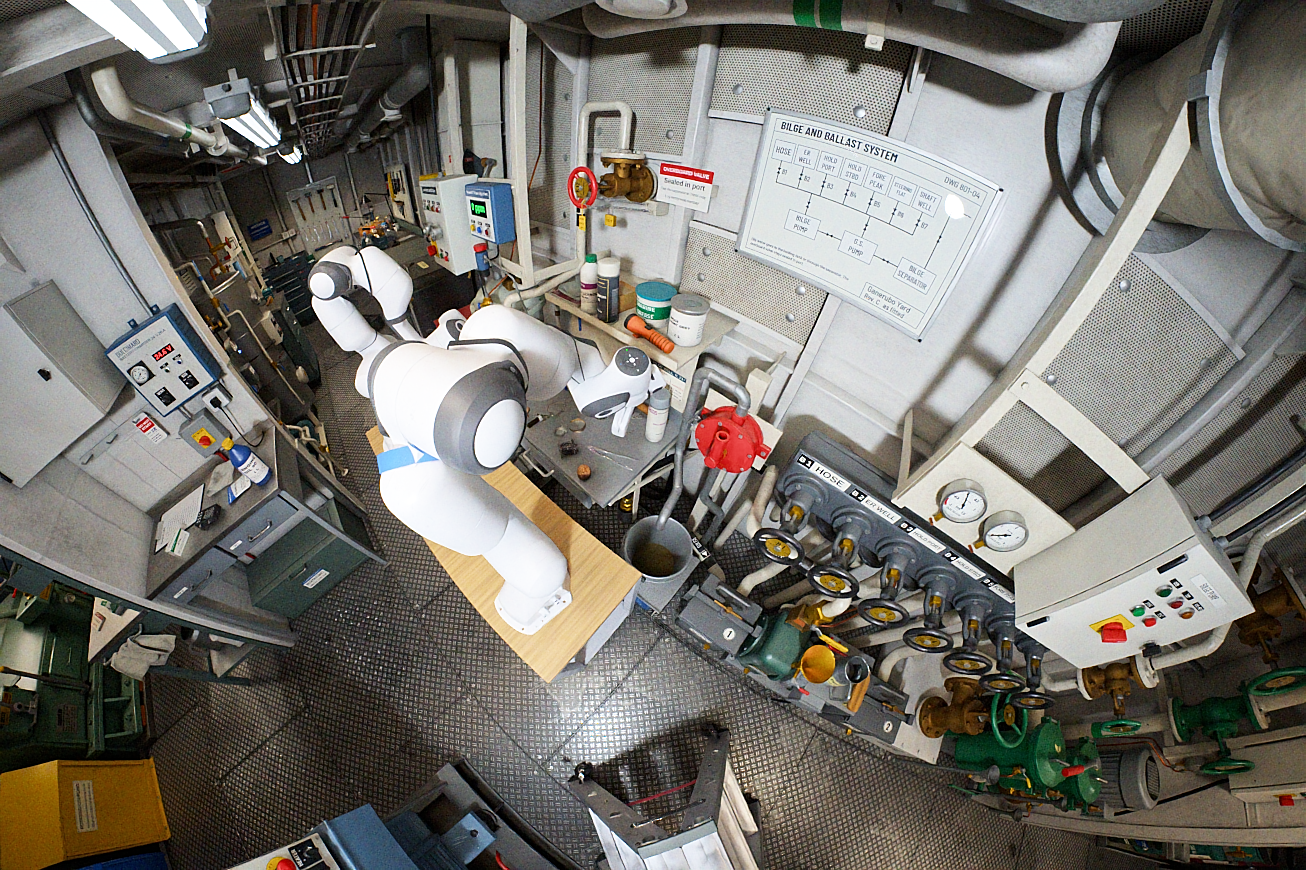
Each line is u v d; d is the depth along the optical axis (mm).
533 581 423
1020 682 329
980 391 634
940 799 581
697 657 1259
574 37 638
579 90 796
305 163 1844
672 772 852
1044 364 287
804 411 1090
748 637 1088
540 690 1052
